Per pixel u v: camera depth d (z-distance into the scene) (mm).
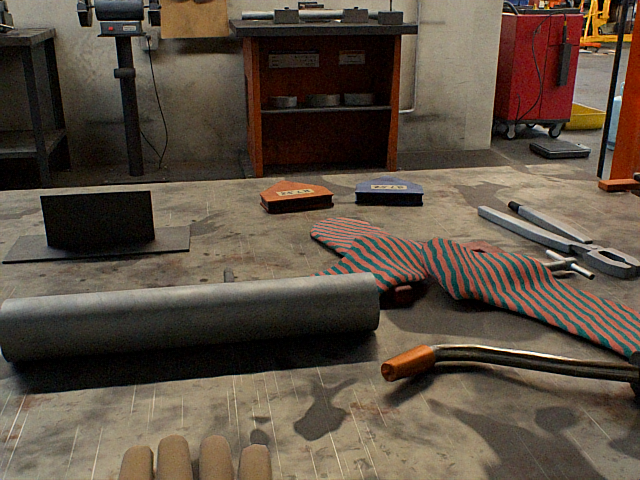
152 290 548
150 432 456
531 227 800
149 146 4452
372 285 566
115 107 4325
